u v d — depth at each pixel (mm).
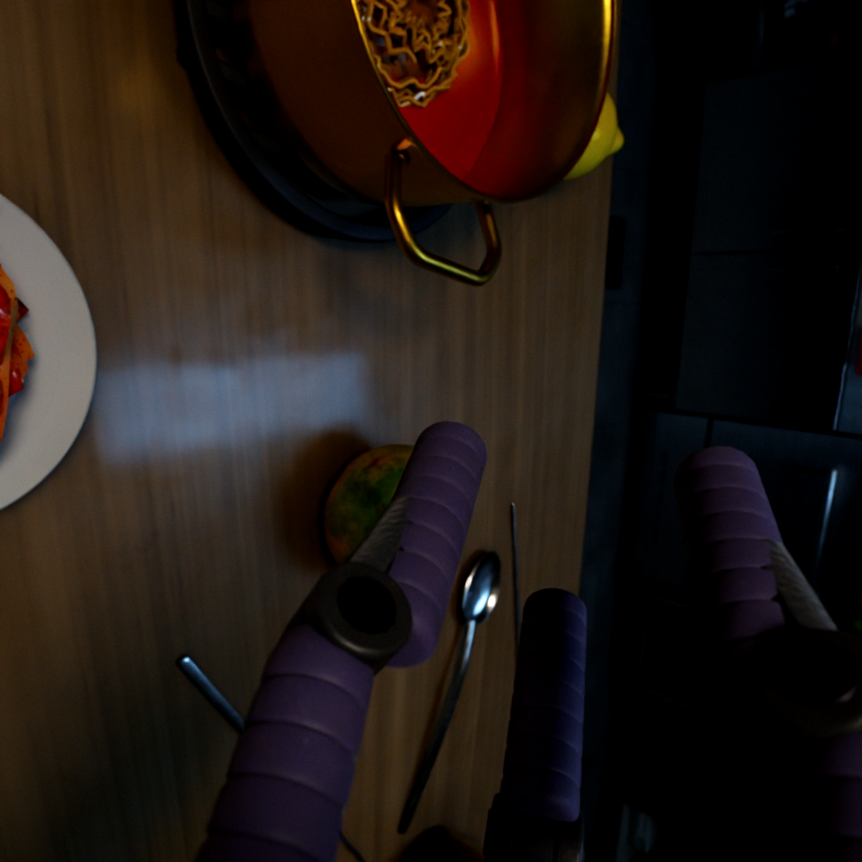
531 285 440
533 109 316
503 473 460
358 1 257
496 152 324
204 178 270
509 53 324
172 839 326
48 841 280
